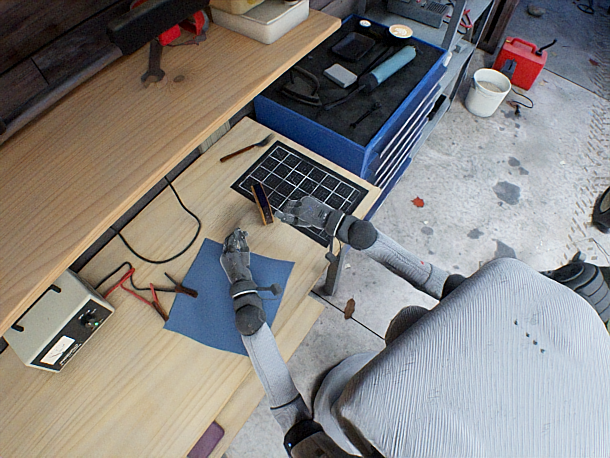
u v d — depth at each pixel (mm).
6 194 509
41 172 530
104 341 839
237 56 677
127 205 511
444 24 1535
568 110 2614
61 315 736
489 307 516
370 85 1175
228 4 632
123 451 718
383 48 1354
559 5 3543
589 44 3154
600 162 2346
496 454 406
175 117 590
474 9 1623
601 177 2274
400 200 2143
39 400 760
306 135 1194
